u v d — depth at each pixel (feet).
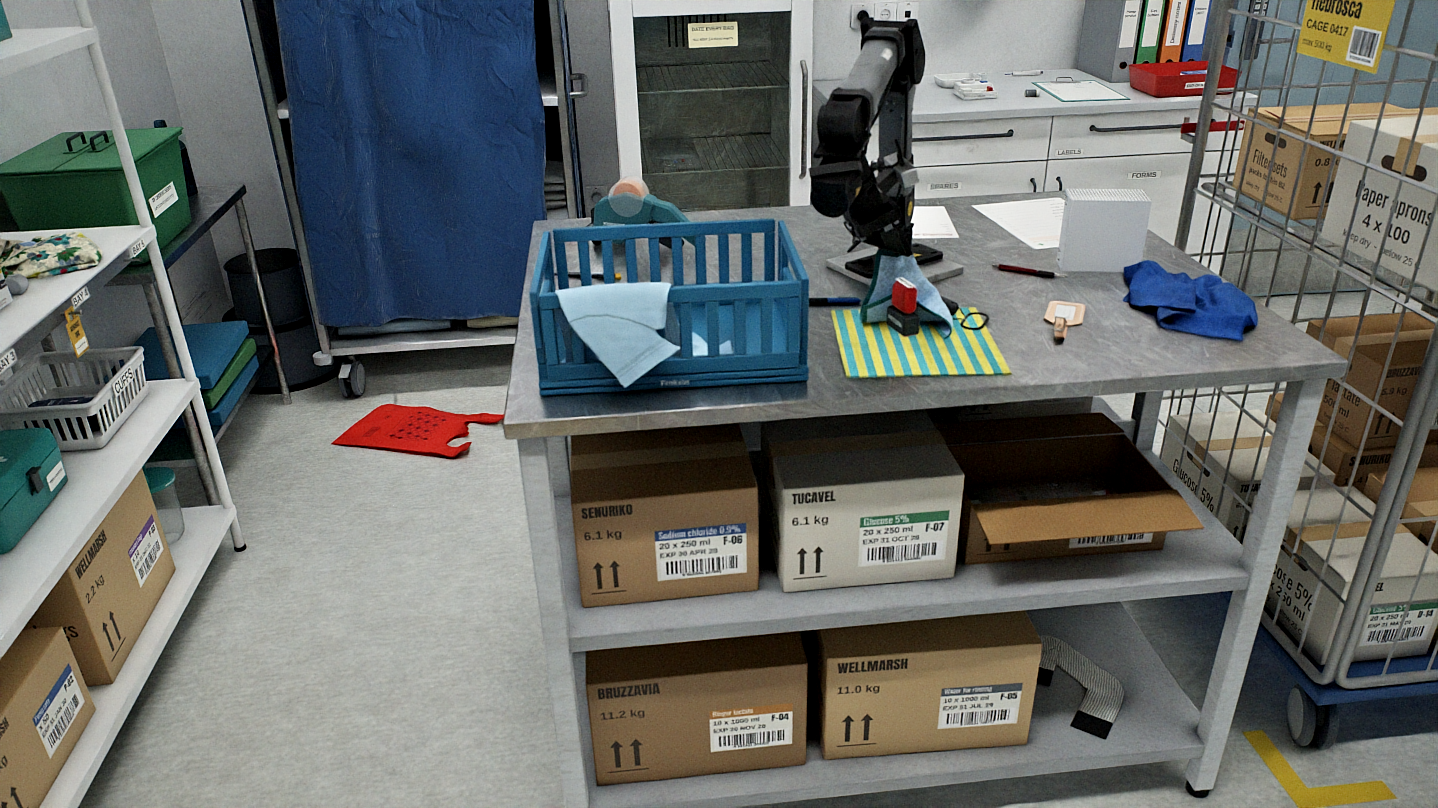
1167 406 11.240
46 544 6.466
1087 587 5.737
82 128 9.831
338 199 10.684
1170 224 11.902
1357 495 7.293
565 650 5.497
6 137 8.581
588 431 4.849
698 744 6.166
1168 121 11.329
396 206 10.810
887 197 5.369
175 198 9.142
